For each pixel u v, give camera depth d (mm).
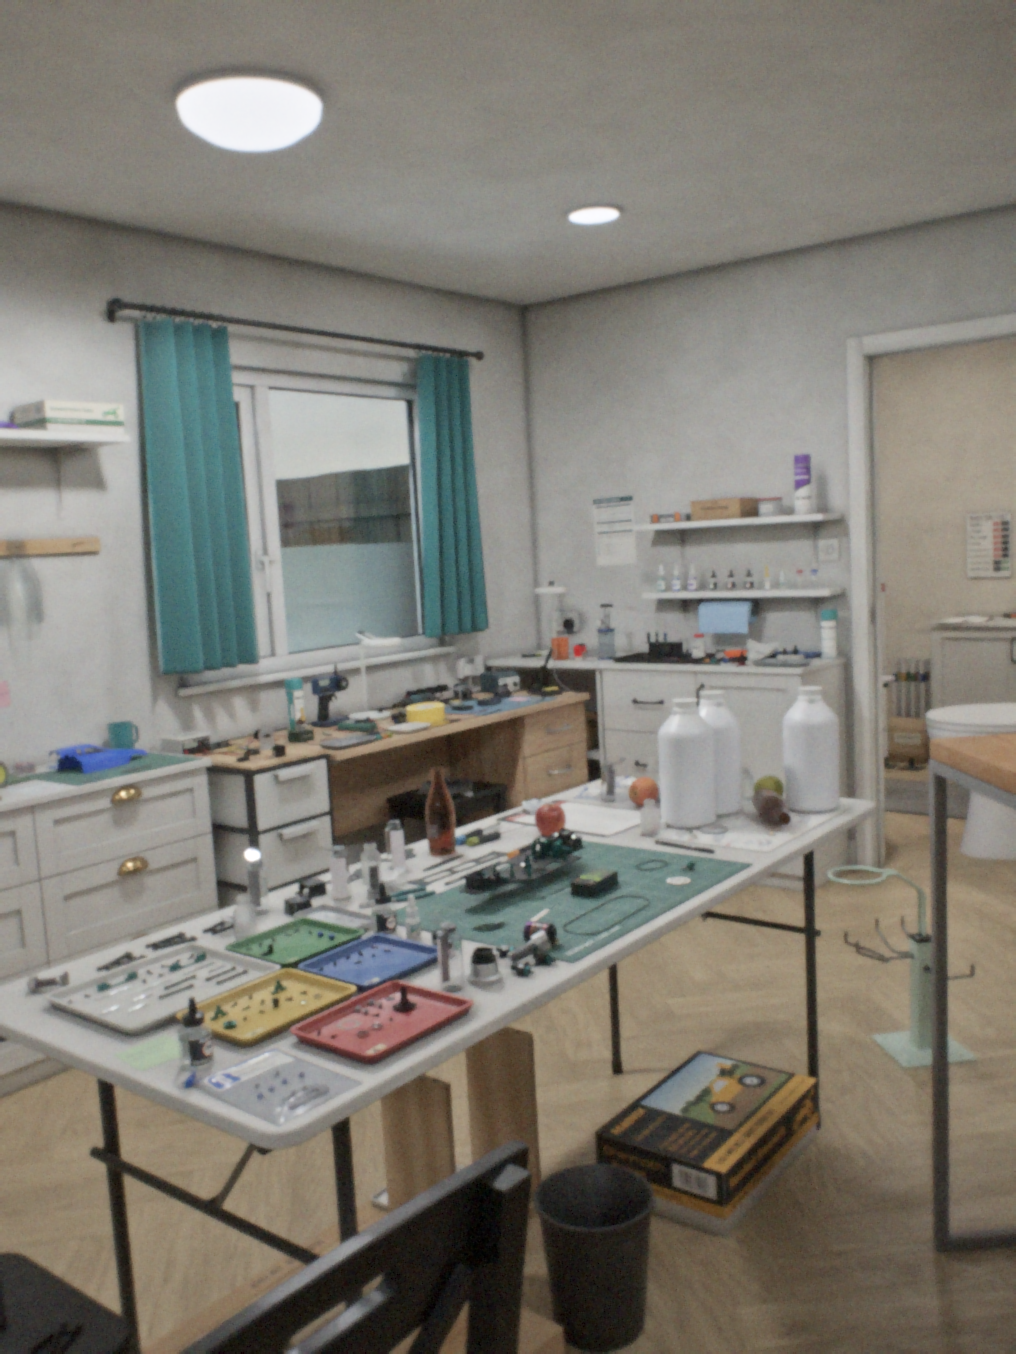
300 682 4202
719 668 4482
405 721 4272
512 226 3993
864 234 4357
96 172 3206
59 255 3555
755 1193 2391
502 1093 2433
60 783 3230
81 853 3192
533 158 3292
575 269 4683
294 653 4444
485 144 3155
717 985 3565
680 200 3787
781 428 4666
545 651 5262
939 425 6610
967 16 2501
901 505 6800
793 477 4661
